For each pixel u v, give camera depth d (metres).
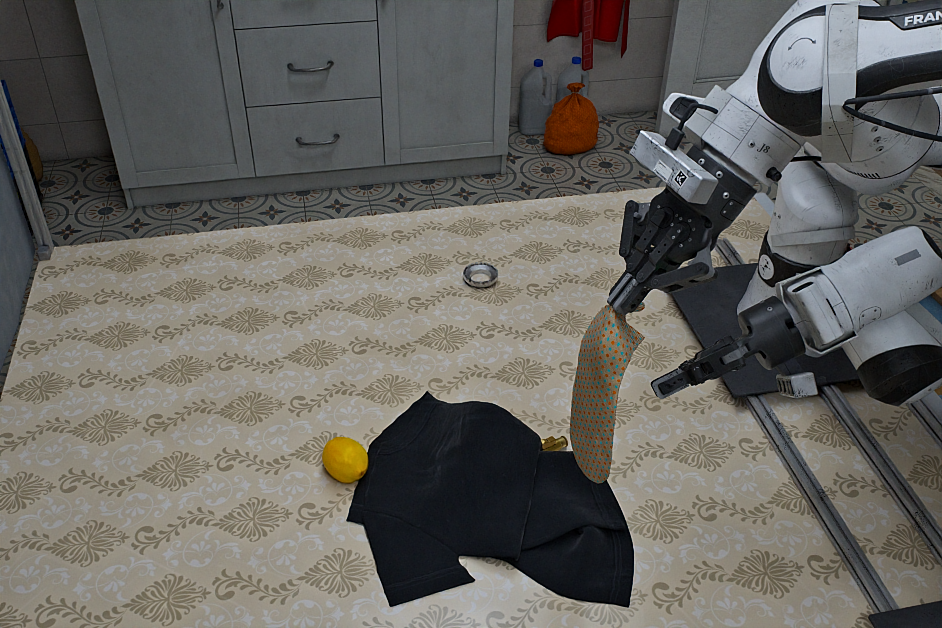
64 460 1.204
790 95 0.696
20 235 1.496
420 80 3.064
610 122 3.708
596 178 3.359
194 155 3.068
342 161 3.184
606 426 0.983
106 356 1.366
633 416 1.284
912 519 1.137
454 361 1.369
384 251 1.589
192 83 2.913
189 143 3.038
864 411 1.297
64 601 1.038
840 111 0.679
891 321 1.065
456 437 1.175
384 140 3.166
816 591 1.063
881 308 1.013
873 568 1.065
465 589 1.060
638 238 0.931
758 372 1.320
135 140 2.993
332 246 1.599
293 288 1.503
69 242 2.993
